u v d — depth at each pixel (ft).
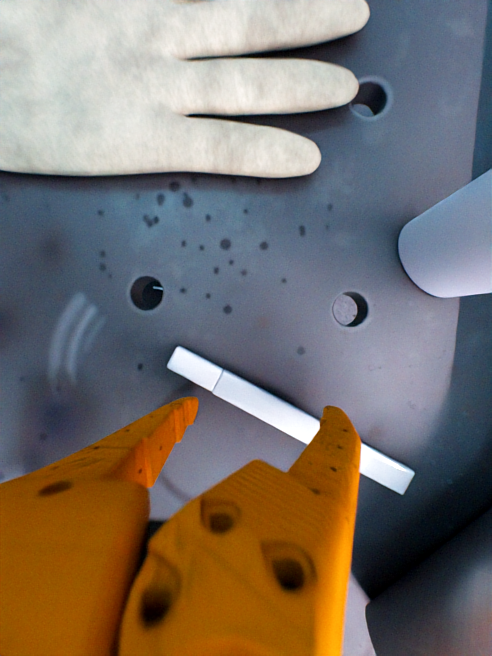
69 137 0.340
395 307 0.364
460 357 0.361
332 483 0.172
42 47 0.346
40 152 0.345
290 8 0.326
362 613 0.372
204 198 0.373
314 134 0.365
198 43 0.340
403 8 0.358
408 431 0.366
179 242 0.375
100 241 0.379
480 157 0.357
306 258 0.368
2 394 0.389
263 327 0.372
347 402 0.368
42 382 0.385
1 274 0.386
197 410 0.377
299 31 0.334
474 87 0.356
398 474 0.350
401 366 0.365
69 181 0.380
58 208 0.381
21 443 0.387
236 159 0.338
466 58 0.356
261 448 0.374
